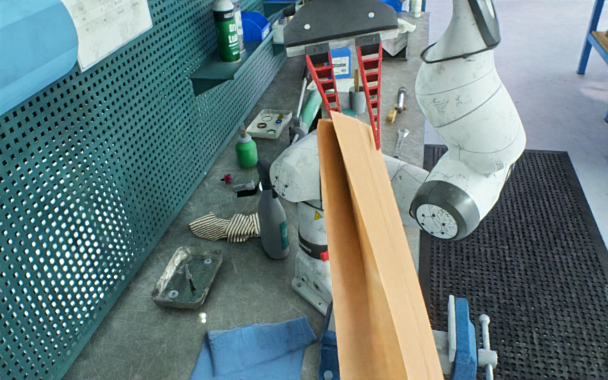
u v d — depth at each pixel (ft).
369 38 1.676
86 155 3.366
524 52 15.792
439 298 7.457
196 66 4.905
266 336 3.391
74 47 2.325
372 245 1.269
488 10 1.955
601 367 6.297
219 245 4.329
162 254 4.286
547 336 6.753
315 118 5.991
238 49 4.966
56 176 3.098
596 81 13.600
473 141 2.173
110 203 3.680
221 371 3.247
